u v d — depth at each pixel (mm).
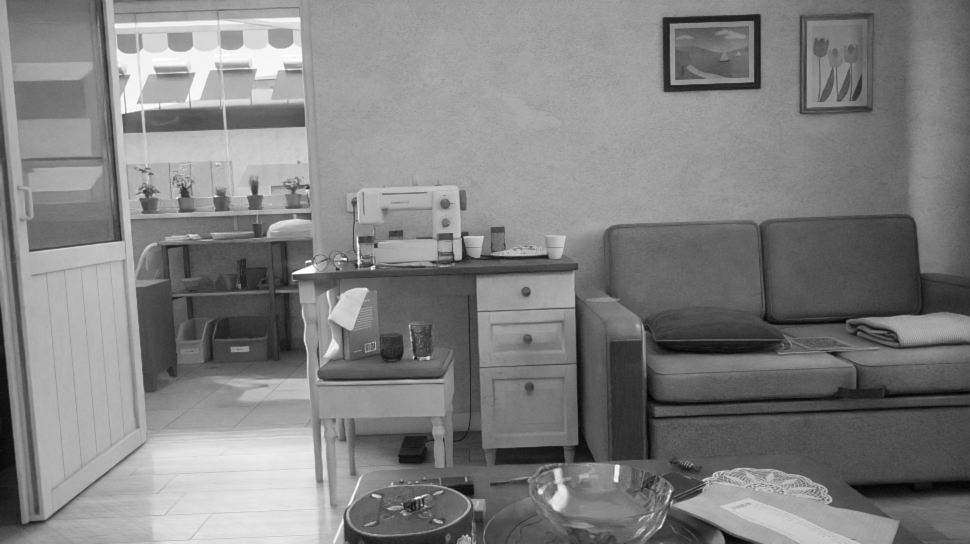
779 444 2284
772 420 2277
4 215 2288
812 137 3097
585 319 2554
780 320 2975
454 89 3061
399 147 3079
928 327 2427
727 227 2988
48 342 2470
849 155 3106
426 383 2373
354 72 3050
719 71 3057
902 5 3052
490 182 3097
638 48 3055
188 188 5011
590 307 2552
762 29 3054
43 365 2435
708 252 2969
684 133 3089
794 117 3088
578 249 3127
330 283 2965
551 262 2616
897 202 3126
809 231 2974
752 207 3120
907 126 3098
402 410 2379
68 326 2603
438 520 1026
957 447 2293
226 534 2254
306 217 5091
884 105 3089
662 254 2975
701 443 2282
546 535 1153
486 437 2638
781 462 1437
